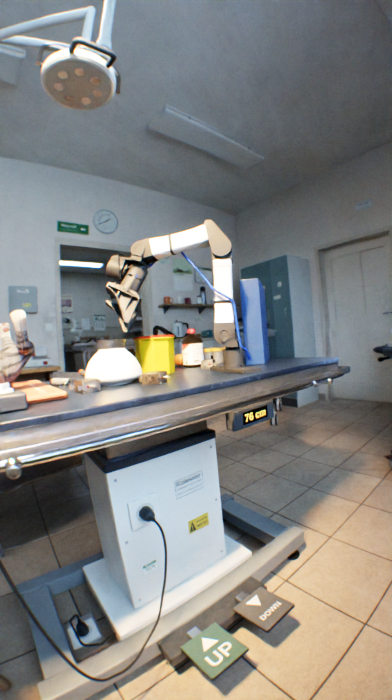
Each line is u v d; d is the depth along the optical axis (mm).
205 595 711
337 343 3489
